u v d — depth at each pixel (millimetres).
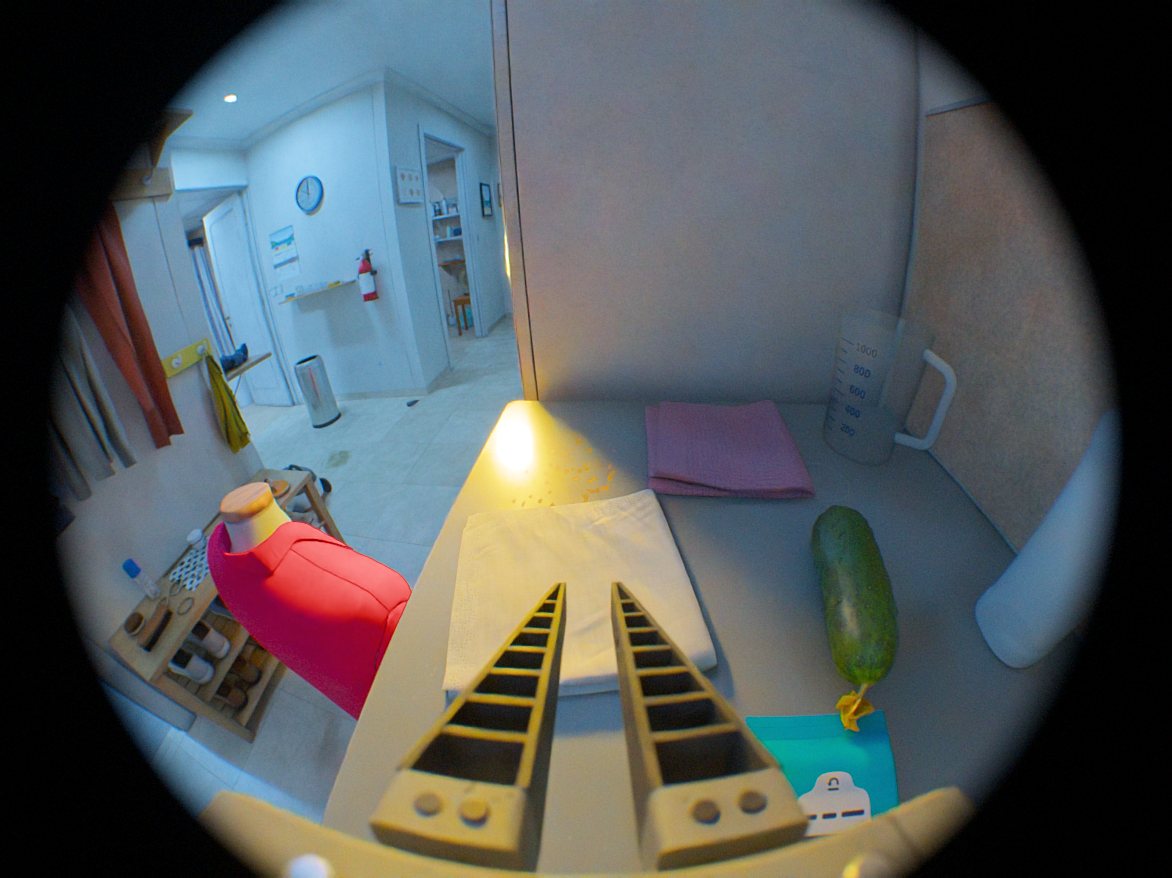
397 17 947
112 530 539
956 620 172
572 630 219
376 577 450
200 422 907
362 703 500
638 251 414
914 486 302
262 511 412
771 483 314
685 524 298
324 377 2402
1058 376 155
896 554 237
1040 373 175
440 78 1779
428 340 2763
